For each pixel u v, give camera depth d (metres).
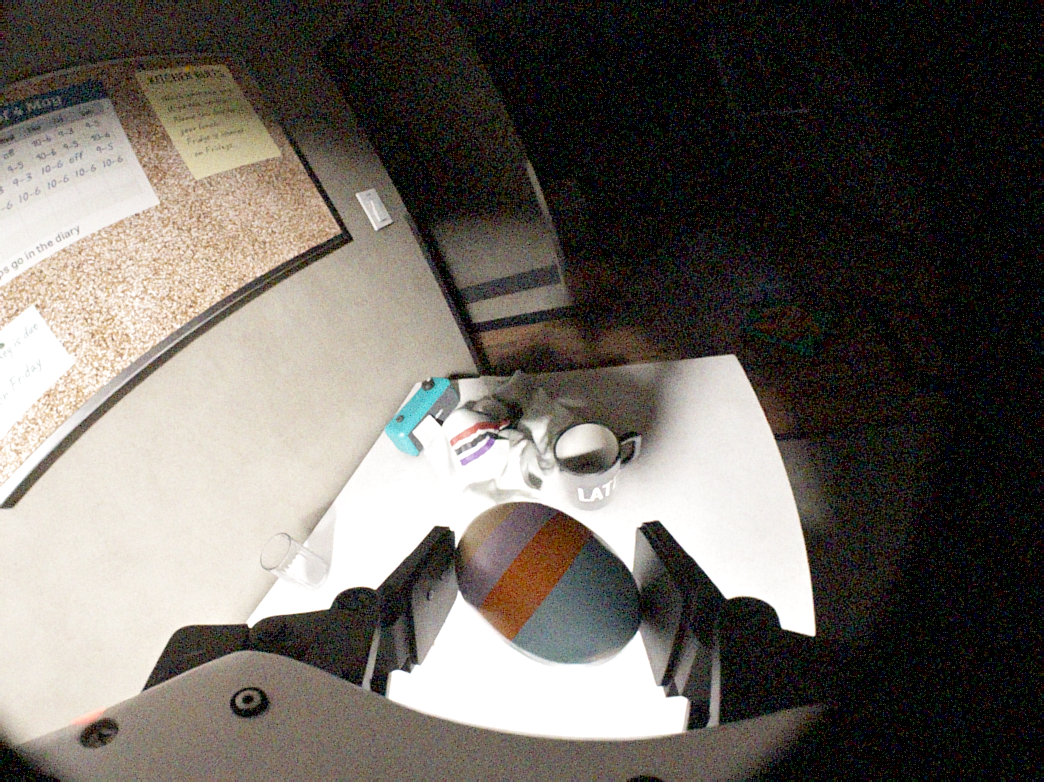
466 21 1.551
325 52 1.400
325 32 1.211
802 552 0.092
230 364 0.424
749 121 1.445
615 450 0.273
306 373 0.535
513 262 1.912
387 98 1.517
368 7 1.084
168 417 0.340
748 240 1.338
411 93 1.436
